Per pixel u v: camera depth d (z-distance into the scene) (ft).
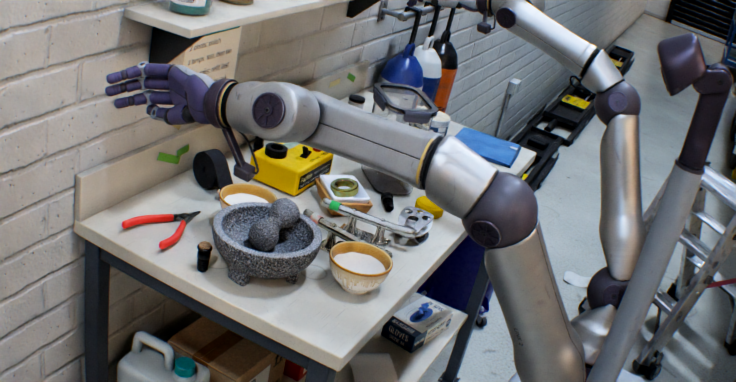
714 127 3.606
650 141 19.151
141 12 4.583
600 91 4.841
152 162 5.411
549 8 16.279
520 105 16.903
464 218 3.119
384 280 4.785
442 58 9.448
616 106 4.773
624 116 4.766
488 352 9.607
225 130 3.327
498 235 3.031
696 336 10.801
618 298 4.718
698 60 3.477
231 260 4.508
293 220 4.817
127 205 5.211
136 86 3.597
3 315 4.515
